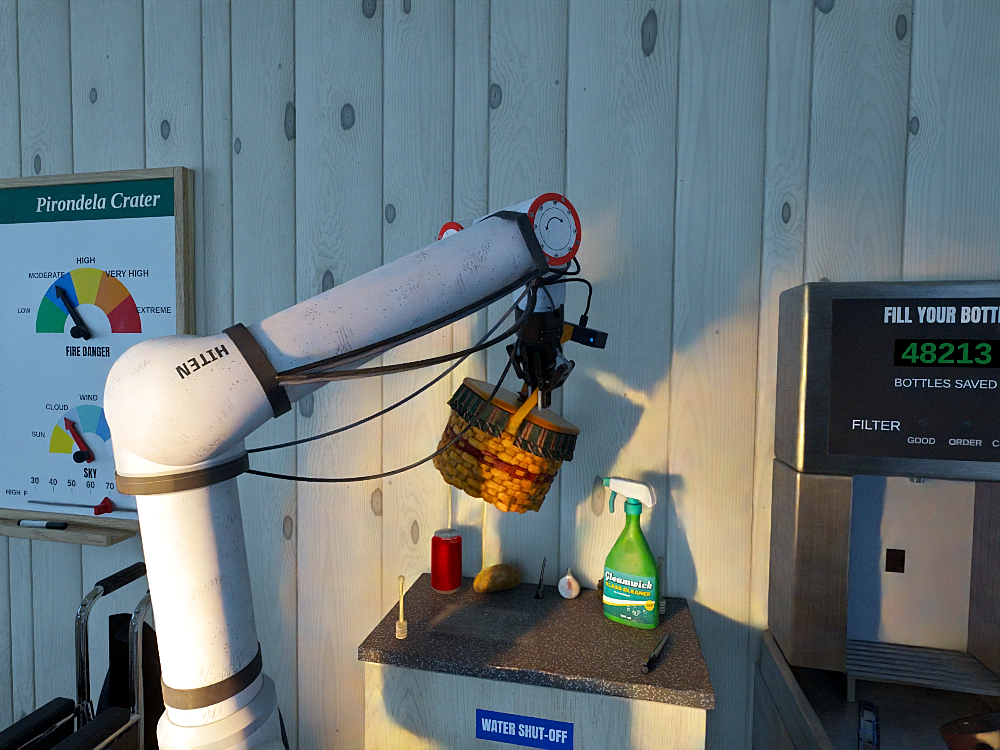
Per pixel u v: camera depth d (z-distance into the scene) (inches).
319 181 49.34
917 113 39.42
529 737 34.19
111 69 53.44
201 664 21.05
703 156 42.53
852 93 40.23
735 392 42.74
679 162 42.90
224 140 51.18
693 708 32.09
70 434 55.03
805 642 36.88
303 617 51.45
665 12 42.67
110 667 42.93
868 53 39.91
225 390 16.47
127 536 52.35
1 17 55.95
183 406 16.20
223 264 51.73
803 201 41.19
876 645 40.01
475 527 47.59
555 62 44.58
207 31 51.09
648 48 43.05
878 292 35.14
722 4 41.81
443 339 47.50
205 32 51.13
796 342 37.19
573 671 33.73
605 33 43.69
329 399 50.00
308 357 17.79
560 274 29.91
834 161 40.65
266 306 50.96
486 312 46.76
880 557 40.20
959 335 34.18
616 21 43.47
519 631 38.48
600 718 33.24
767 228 41.77
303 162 49.58
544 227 23.13
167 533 20.39
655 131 43.18
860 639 40.70
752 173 41.85
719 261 42.60
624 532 39.85
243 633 22.20
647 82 43.16
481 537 47.51
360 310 18.85
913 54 39.36
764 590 42.86
